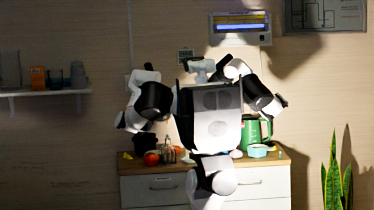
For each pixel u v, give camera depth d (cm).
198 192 412.7
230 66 426.9
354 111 501.3
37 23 459.4
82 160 478.9
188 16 472.8
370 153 508.5
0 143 469.0
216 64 433.9
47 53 463.6
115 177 484.2
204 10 473.7
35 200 478.9
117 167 448.9
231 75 428.8
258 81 407.1
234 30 477.7
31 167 474.7
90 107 473.6
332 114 499.3
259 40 474.1
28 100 466.9
